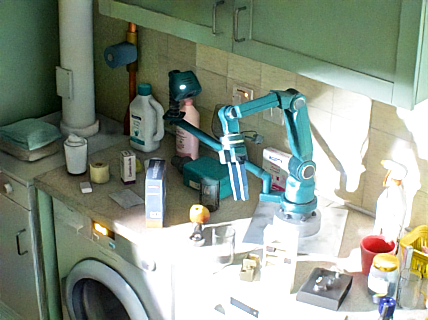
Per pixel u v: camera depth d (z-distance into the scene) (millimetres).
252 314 2379
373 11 2087
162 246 2495
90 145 3213
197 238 2494
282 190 2814
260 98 2320
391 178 2453
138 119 3028
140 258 2670
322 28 2217
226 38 2459
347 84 2209
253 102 2311
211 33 2494
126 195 2766
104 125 3388
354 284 2330
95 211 2675
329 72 2238
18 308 3291
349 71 2191
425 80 2103
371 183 2653
